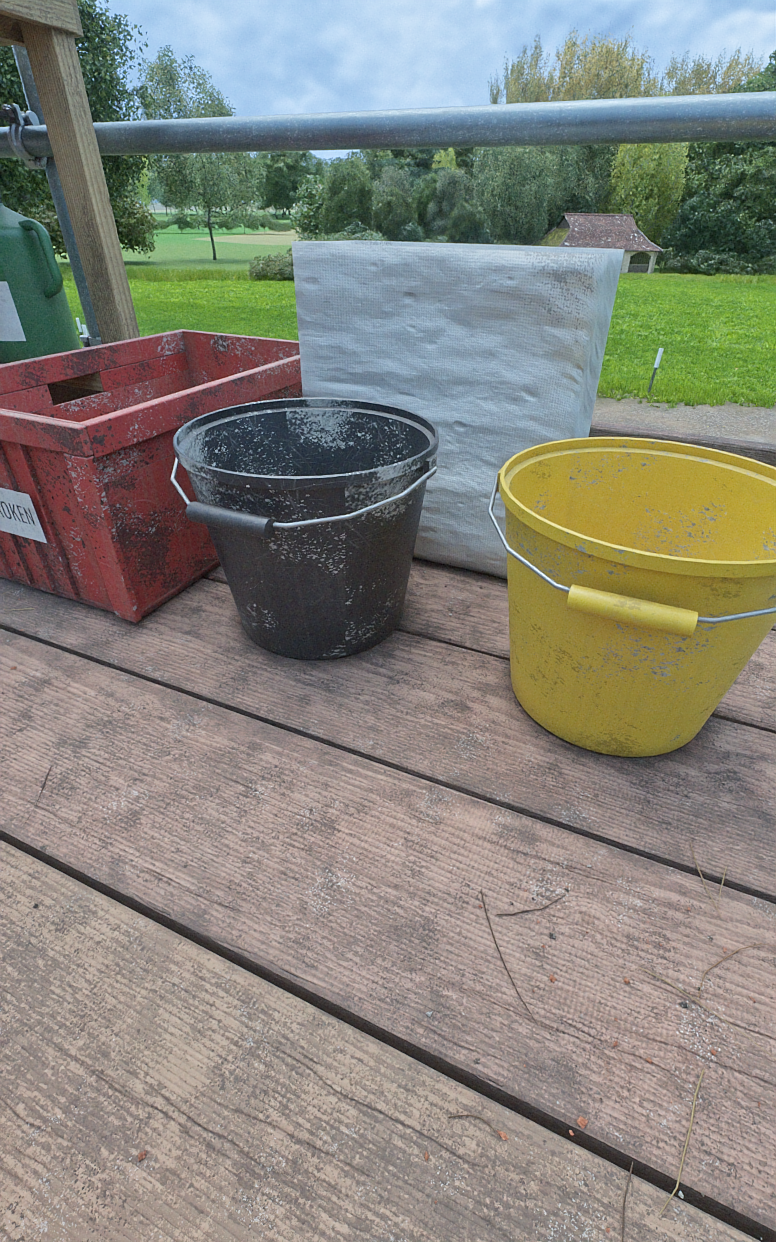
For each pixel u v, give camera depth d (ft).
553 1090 1.284
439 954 1.518
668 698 1.851
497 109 2.753
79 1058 1.319
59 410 3.309
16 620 2.724
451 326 2.602
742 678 2.464
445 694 2.350
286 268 118.535
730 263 163.919
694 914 1.619
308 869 1.709
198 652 2.550
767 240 160.088
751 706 2.321
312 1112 1.246
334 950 1.522
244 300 82.459
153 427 2.463
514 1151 1.199
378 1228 1.105
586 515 2.426
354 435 2.774
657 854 1.779
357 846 1.775
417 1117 1.242
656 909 1.628
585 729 2.040
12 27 3.319
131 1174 1.161
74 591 2.754
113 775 1.983
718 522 2.238
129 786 1.946
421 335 2.677
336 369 2.883
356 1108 1.253
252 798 1.914
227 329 60.056
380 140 3.005
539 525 1.679
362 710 2.266
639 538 2.445
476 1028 1.380
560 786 1.977
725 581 1.525
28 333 3.793
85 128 3.381
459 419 2.778
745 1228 1.167
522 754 2.093
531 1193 1.148
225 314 69.242
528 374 2.533
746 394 40.934
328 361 2.872
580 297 2.294
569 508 2.392
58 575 2.773
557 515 2.382
